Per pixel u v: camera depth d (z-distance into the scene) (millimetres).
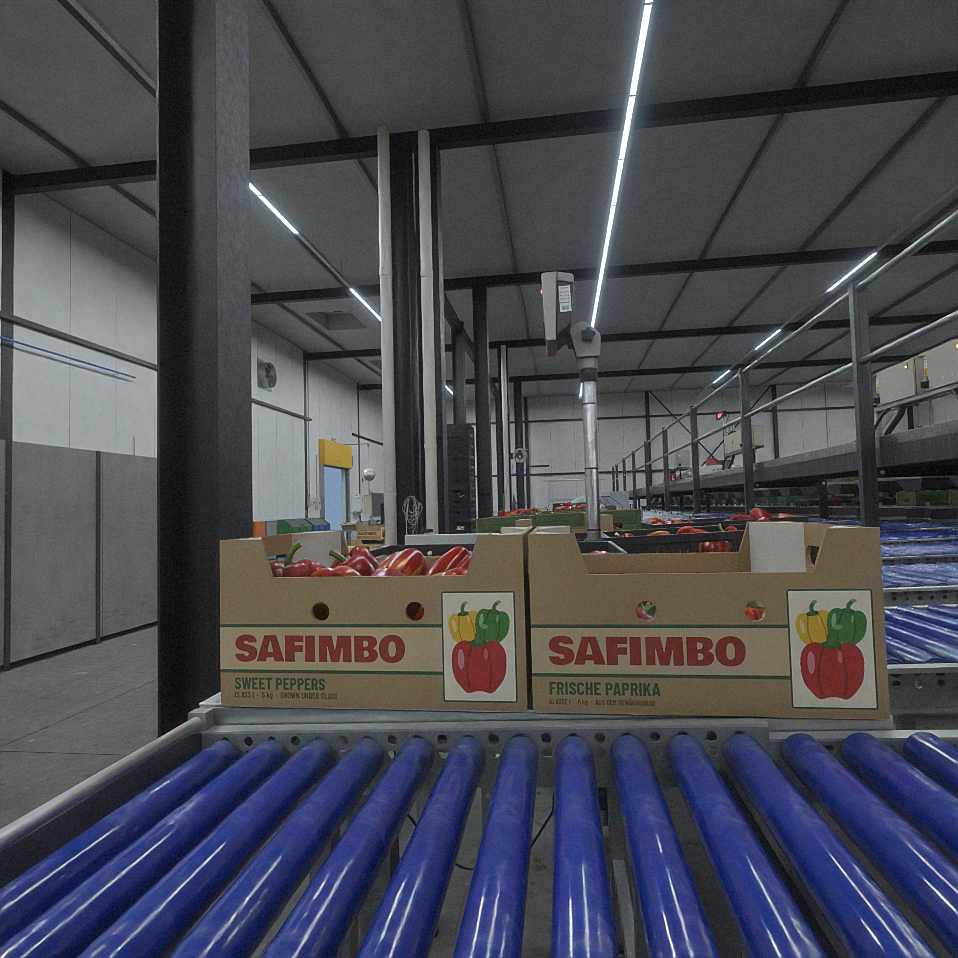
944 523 3867
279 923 1672
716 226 10640
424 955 393
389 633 758
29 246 8720
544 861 1932
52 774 2683
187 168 2733
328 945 399
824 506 5633
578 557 728
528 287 13375
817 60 6535
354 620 765
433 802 561
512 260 11642
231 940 402
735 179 9099
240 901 432
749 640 698
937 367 5302
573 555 729
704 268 11797
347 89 6939
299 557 1002
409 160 7461
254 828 552
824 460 4237
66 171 8214
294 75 6694
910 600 1612
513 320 15722
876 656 680
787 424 25374
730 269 11855
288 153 7785
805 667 689
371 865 488
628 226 10553
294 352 17428
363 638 762
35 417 8730
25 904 458
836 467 4057
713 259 11781
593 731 702
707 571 986
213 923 408
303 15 5888
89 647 5281
